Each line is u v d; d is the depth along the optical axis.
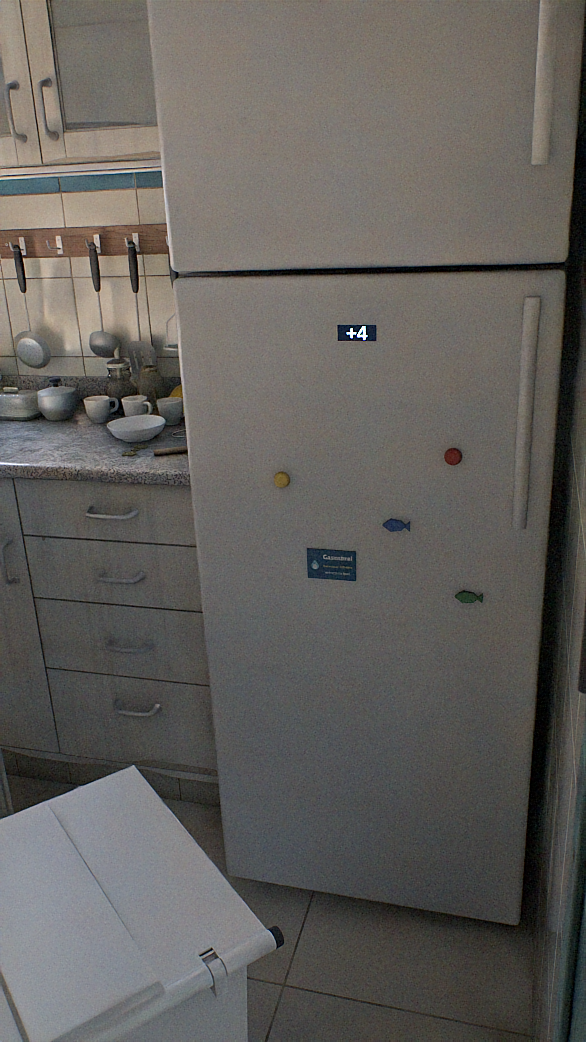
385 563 1.418
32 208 2.099
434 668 1.466
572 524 1.157
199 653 1.821
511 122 1.134
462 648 1.438
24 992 0.982
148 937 1.065
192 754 1.929
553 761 1.284
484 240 1.196
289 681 1.556
